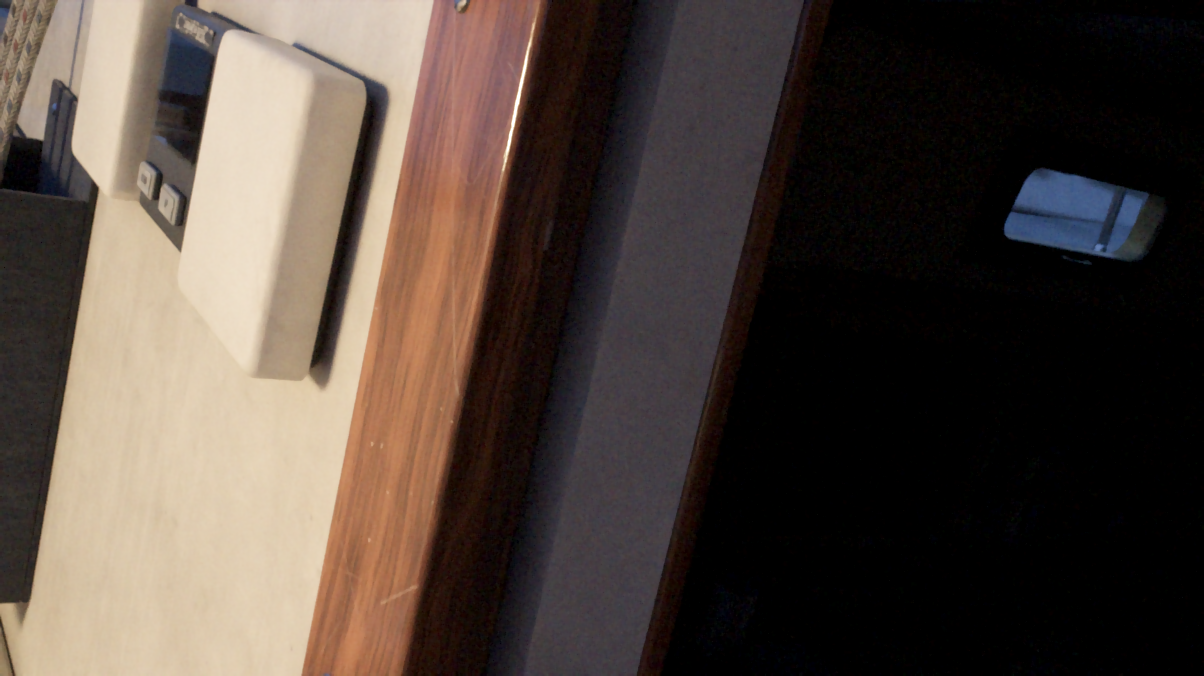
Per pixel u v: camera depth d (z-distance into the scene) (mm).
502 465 358
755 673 1628
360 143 482
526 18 310
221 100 543
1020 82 1899
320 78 464
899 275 1978
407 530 339
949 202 1952
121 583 729
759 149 353
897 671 2419
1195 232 2286
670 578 380
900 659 2497
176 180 630
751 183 355
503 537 365
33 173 1024
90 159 750
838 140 1787
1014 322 2127
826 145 1781
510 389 330
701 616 1946
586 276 351
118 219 812
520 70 310
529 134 313
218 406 610
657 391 358
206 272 540
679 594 383
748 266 362
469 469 330
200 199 556
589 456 352
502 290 321
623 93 344
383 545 351
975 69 1843
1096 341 2261
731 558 1921
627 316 345
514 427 357
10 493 903
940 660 2549
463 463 329
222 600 581
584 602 365
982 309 2075
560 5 307
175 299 688
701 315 359
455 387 324
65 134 948
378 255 470
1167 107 2061
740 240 359
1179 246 2284
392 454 351
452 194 335
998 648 2655
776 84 350
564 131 317
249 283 492
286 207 471
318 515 496
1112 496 2599
